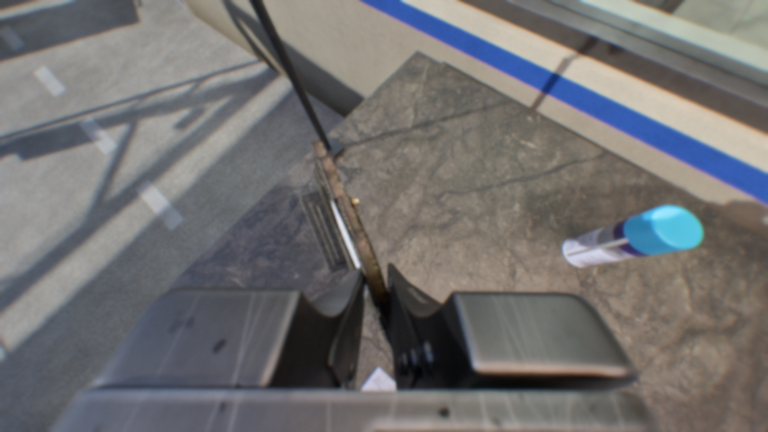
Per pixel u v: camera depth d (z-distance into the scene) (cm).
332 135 66.1
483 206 56.5
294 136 166.2
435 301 8.1
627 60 51.8
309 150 161.6
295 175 63.0
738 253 49.3
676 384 43.4
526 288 50.3
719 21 169.2
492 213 55.8
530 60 62.0
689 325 46.1
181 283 56.3
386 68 100.4
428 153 62.1
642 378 44.1
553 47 57.8
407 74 70.9
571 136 60.5
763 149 46.6
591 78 56.3
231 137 170.0
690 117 50.0
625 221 38.5
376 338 49.5
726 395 42.4
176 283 56.4
